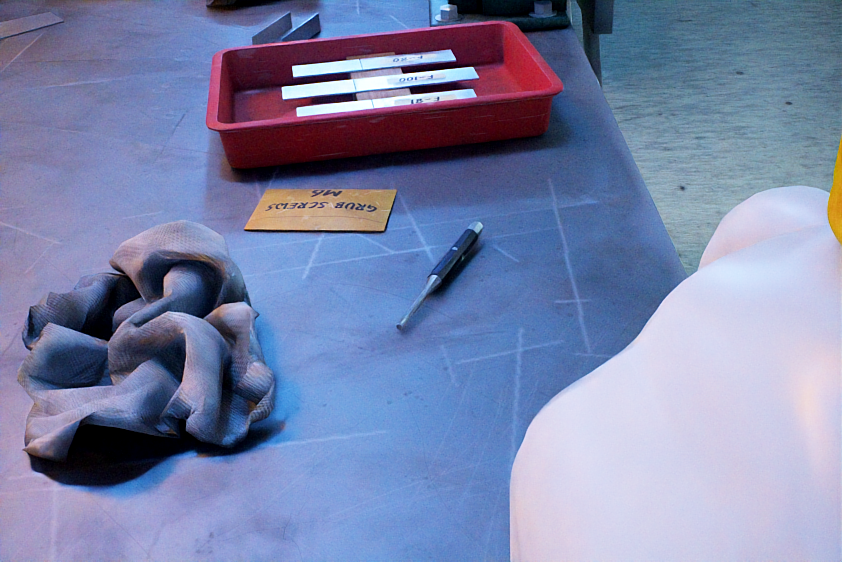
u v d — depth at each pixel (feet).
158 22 3.542
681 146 8.998
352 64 2.755
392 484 1.439
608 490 0.412
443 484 1.433
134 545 1.364
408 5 3.548
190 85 2.953
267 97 2.798
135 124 2.709
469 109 2.392
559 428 0.458
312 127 2.356
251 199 2.270
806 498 0.338
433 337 1.753
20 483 1.486
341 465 1.480
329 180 2.333
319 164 2.414
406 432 1.536
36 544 1.376
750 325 0.403
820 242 0.426
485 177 2.299
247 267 2.003
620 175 2.268
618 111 9.789
